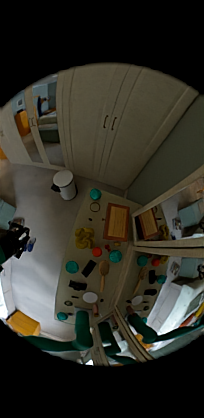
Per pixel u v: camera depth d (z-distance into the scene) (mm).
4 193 1056
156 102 255
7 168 1177
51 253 1085
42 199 1257
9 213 899
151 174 746
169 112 295
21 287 726
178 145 387
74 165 1228
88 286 465
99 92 259
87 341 114
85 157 1040
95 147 872
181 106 177
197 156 244
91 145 848
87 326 238
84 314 343
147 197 721
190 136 261
